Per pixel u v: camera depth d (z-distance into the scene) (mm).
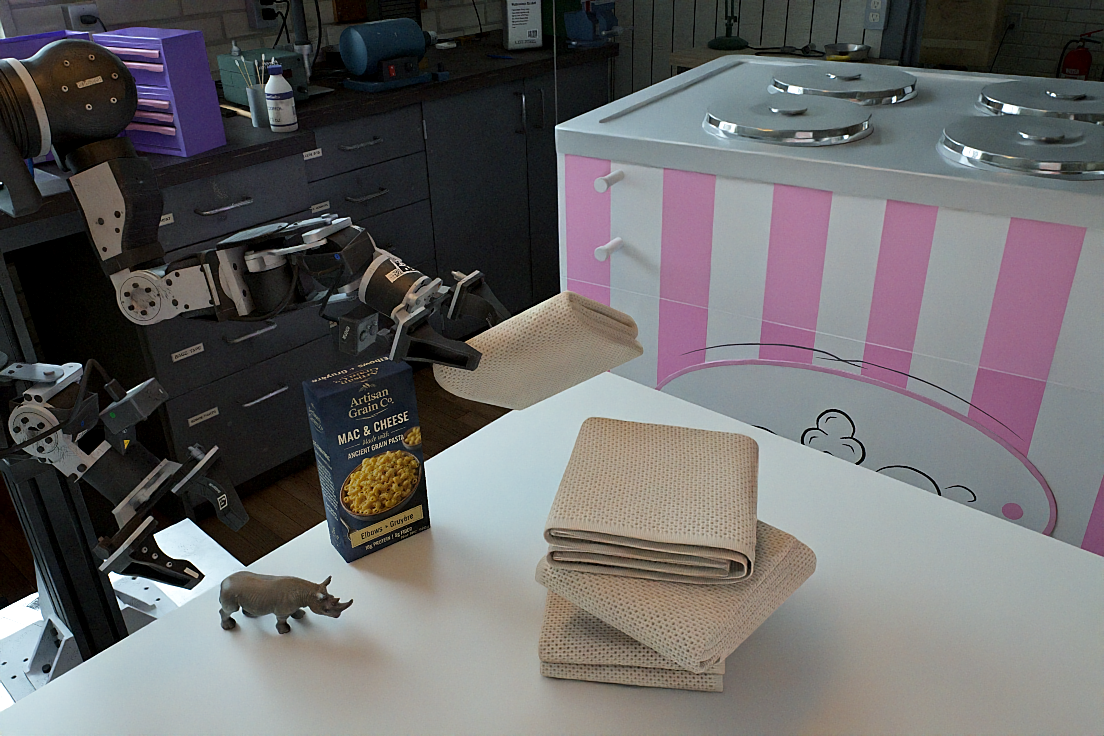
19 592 2042
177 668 876
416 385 2828
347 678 860
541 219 3015
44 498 1063
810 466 1145
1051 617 907
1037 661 857
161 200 1021
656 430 871
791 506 1074
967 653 868
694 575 754
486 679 855
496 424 1250
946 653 869
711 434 865
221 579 1351
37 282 2272
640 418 1255
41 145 938
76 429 829
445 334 2848
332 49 2827
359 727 810
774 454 1170
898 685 837
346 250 939
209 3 2524
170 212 1886
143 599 1302
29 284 2324
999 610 917
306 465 2452
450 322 2848
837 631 898
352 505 975
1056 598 930
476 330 3050
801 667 859
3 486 2406
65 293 2157
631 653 820
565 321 875
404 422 973
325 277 965
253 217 2031
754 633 898
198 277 967
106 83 953
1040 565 974
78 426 832
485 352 909
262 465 2257
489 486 1124
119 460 846
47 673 1173
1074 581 951
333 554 1019
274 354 2183
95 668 878
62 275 2124
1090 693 823
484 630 911
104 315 2032
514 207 2903
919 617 911
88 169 966
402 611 937
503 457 1179
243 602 896
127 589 1321
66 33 1918
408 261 2644
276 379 2210
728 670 858
